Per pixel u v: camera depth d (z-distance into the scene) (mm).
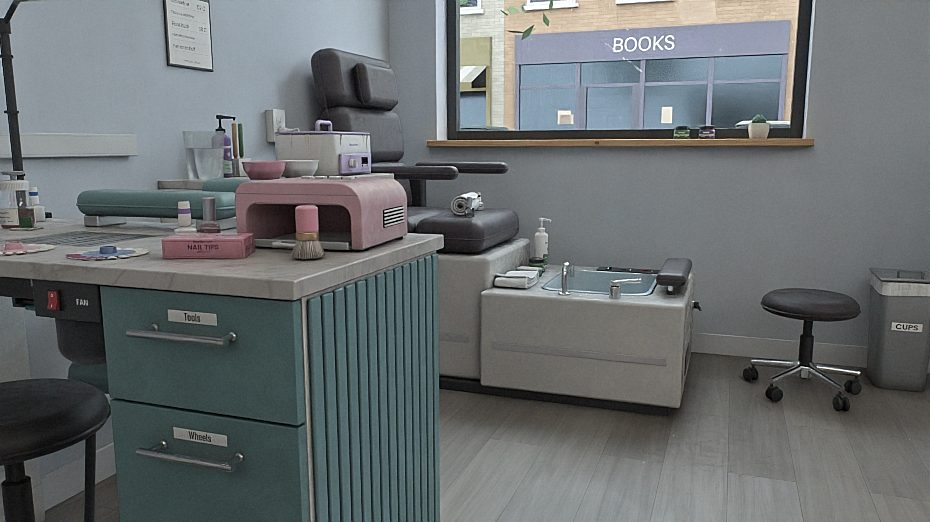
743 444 2274
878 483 2010
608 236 3352
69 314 1042
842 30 2900
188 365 983
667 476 2056
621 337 2491
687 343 2653
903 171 2904
